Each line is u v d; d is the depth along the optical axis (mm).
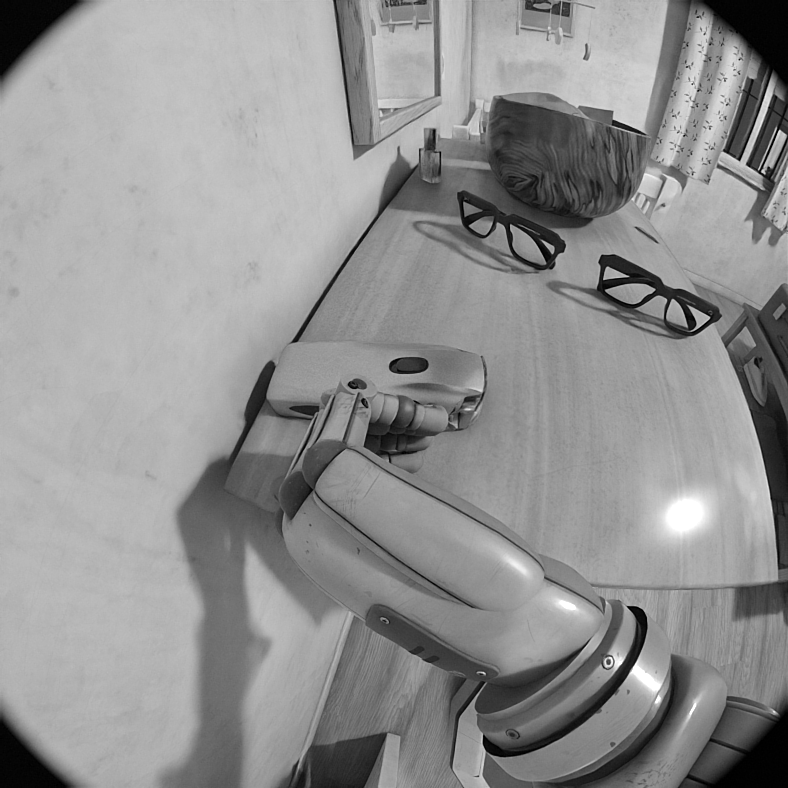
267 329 220
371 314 252
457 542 63
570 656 53
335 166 244
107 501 106
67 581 79
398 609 68
